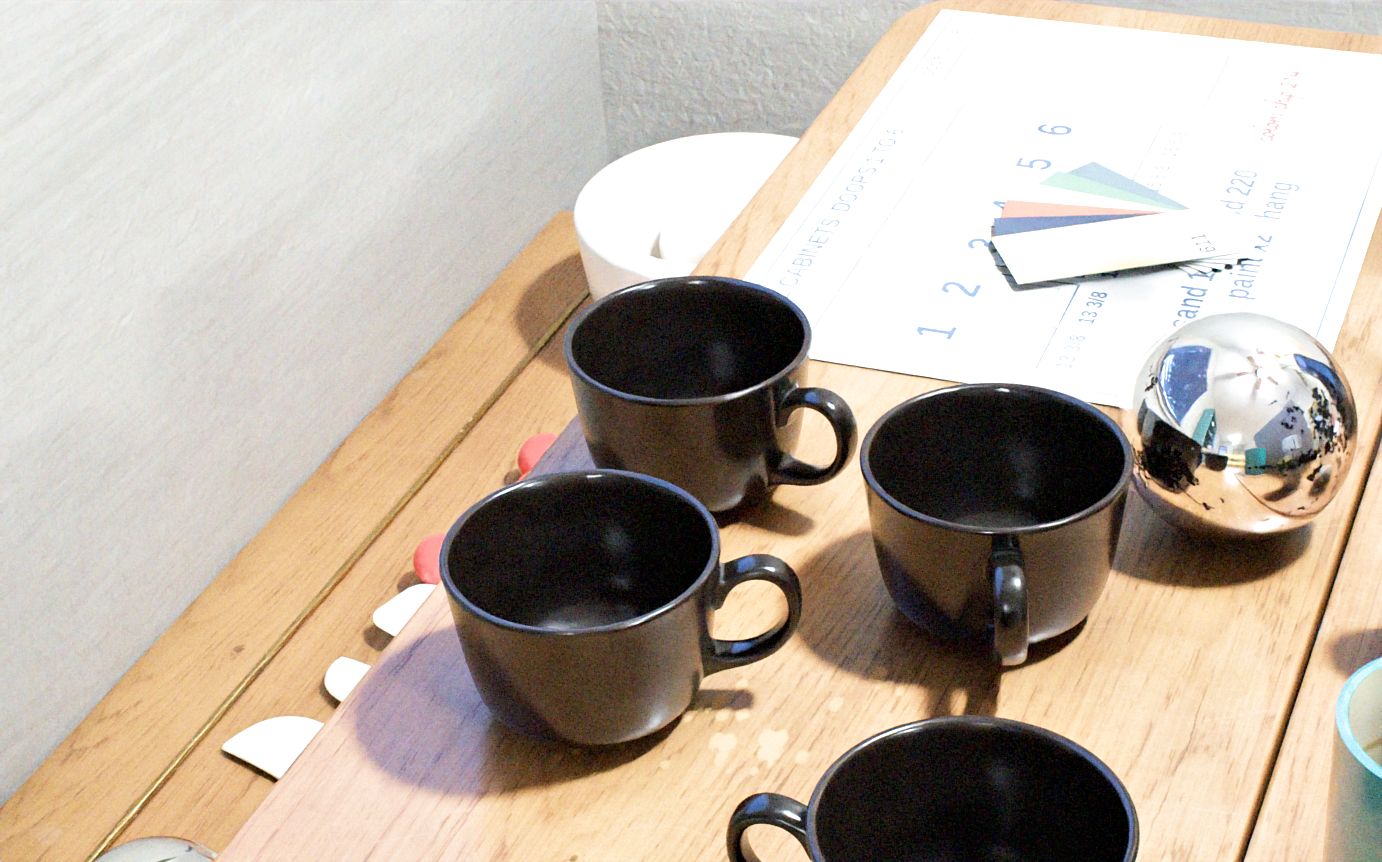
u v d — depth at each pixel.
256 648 1.522
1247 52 1.486
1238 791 0.940
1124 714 0.982
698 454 1.069
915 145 1.407
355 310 1.706
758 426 1.071
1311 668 0.999
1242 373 1.015
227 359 1.563
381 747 0.990
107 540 1.472
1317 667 0.999
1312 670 0.998
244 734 1.443
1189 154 1.379
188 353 1.519
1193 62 1.479
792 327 1.113
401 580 1.574
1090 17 1.545
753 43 1.952
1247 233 1.294
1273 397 1.011
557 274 1.896
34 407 1.382
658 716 0.963
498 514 1.002
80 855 1.373
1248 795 0.938
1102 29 1.525
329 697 1.478
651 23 1.979
